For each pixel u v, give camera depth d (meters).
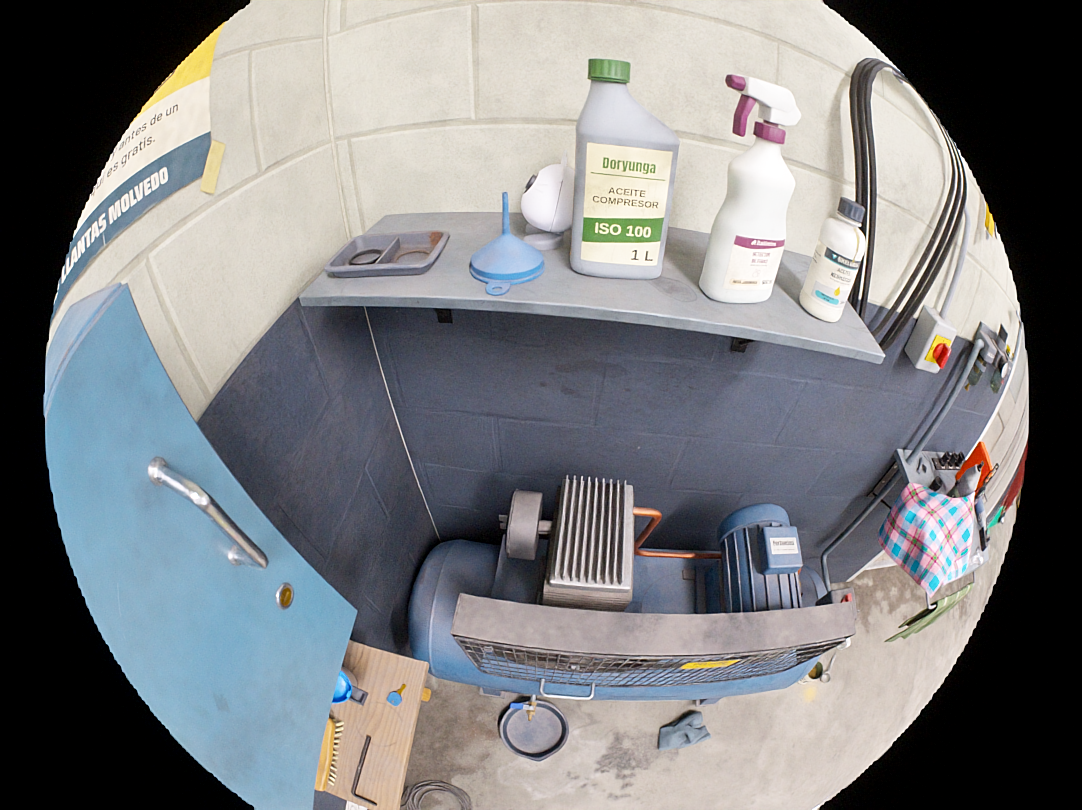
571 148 0.517
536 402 0.876
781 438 0.852
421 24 0.385
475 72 0.446
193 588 0.184
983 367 0.500
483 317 0.746
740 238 0.363
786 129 0.424
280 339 0.515
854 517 1.051
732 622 0.510
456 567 0.978
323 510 0.665
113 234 0.185
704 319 0.396
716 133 0.460
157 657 0.126
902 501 0.739
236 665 0.209
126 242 0.211
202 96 0.225
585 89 0.450
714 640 0.493
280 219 0.460
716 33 0.346
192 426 0.196
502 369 0.825
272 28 0.262
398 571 1.030
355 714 0.559
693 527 1.150
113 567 0.112
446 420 0.954
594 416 0.883
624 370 0.786
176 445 0.181
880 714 0.864
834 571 1.341
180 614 0.164
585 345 0.759
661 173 0.355
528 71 0.439
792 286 0.467
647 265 0.430
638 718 1.141
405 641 1.074
